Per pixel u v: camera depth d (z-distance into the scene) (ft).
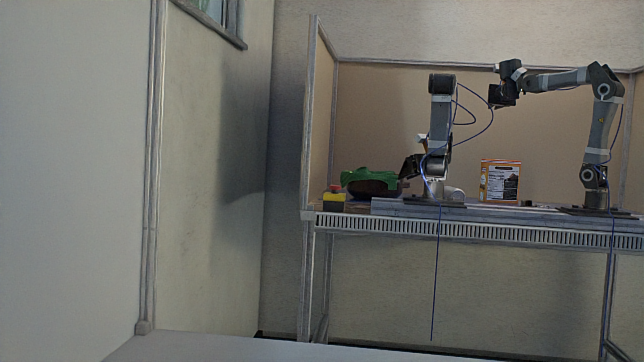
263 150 9.128
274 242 9.498
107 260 2.667
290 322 9.553
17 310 2.015
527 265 9.107
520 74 6.666
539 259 9.083
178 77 5.123
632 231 5.838
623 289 8.981
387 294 9.361
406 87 8.900
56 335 2.275
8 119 1.901
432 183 6.179
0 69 1.846
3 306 1.937
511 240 5.836
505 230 5.845
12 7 1.885
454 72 8.810
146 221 3.038
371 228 5.981
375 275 9.362
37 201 2.091
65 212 2.283
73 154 2.315
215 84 6.272
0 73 1.847
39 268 2.131
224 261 7.140
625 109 8.581
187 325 5.830
